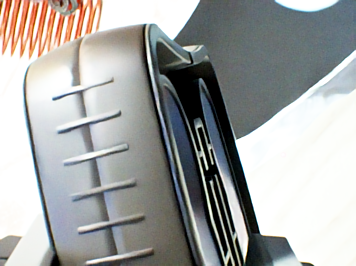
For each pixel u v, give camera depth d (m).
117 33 0.094
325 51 0.333
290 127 0.277
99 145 0.087
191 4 0.258
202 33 0.340
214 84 0.166
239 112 0.340
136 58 0.089
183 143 0.118
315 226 0.339
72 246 0.088
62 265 0.089
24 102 0.093
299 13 0.334
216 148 0.165
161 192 0.085
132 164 0.086
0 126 0.357
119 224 0.086
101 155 0.087
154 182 0.086
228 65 0.339
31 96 0.093
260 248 0.100
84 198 0.088
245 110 0.339
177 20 0.284
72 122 0.089
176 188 0.087
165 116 0.087
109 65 0.089
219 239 0.125
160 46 0.104
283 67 0.336
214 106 0.168
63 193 0.089
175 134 0.117
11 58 0.354
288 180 0.340
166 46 0.105
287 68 0.336
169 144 0.086
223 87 0.340
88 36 0.096
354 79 0.279
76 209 0.088
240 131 0.340
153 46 0.092
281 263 0.095
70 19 0.349
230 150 0.170
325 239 0.338
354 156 0.335
